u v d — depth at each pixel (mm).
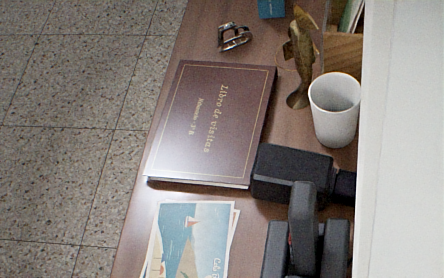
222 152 845
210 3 993
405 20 183
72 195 1776
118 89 1940
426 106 218
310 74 849
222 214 823
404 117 224
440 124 226
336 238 755
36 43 2036
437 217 286
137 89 1938
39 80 1963
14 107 1918
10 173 1811
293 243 691
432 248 313
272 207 831
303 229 657
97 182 1794
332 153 866
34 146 1851
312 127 885
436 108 218
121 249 806
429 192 268
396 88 211
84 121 1888
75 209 1757
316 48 948
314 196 650
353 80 814
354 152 867
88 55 2005
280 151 791
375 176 303
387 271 342
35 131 1875
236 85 894
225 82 896
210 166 836
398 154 245
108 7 2100
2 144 1857
